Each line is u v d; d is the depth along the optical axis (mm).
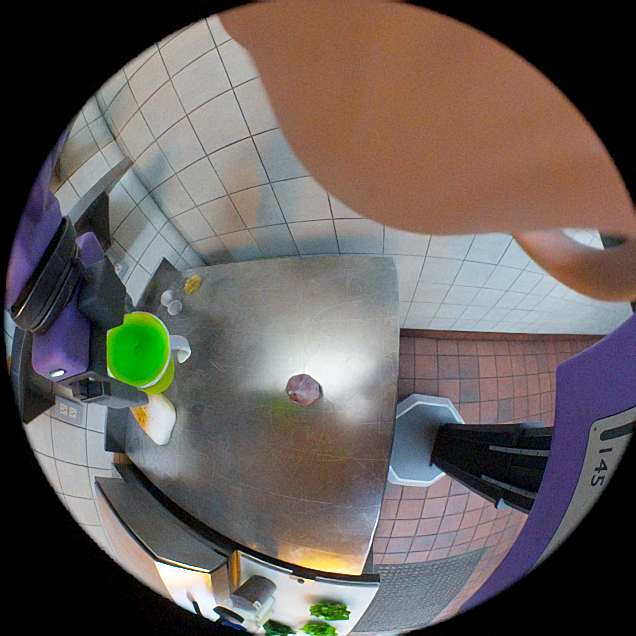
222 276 529
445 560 415
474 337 1129
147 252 505
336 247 673
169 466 289
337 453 284
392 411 302
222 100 217
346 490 249
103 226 261
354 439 291
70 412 156
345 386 337
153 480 265
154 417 311
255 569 145
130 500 145
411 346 1240
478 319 933
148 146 267
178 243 649
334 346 375
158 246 551
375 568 515
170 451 309
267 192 491
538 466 149
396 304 392
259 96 227
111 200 287
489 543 364
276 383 360
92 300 53
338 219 563
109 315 69
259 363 384
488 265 582
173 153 324
